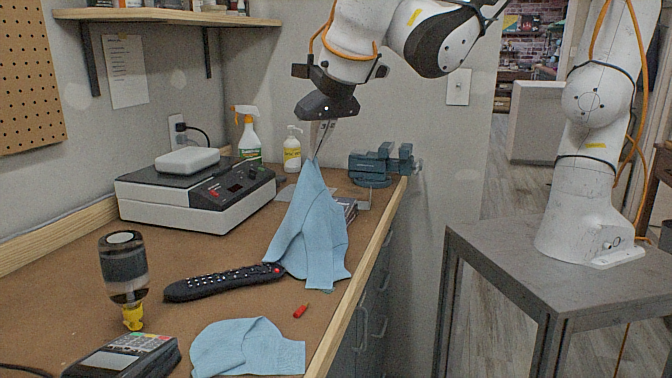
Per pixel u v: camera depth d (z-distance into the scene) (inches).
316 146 31.47
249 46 61.18
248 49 61.36
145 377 21.99
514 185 168.83
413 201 61.78
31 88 34.86
